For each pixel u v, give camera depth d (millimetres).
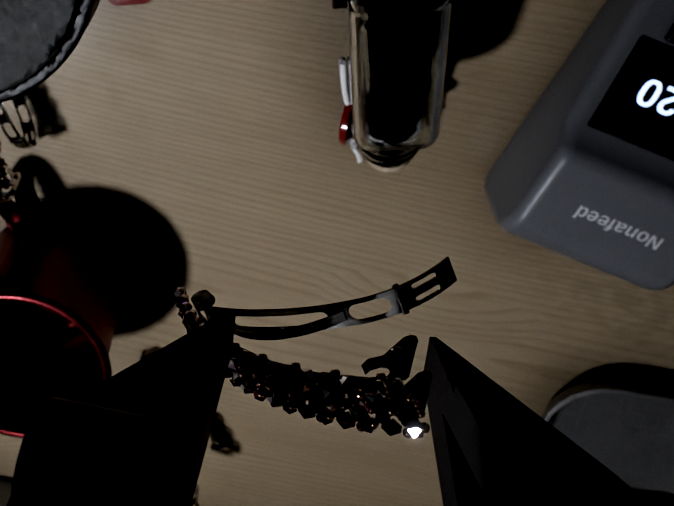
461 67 436
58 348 518
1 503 581
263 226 488
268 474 569
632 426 518
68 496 139
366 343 516
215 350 188
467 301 496
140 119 467
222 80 452
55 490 139
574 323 494
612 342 497
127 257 507
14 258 462
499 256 481
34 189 494
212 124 464
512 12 422
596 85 395
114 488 138
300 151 465
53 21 320
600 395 511
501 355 509
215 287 510
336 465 560
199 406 179
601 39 399
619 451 527
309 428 549
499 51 431
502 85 438
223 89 454
